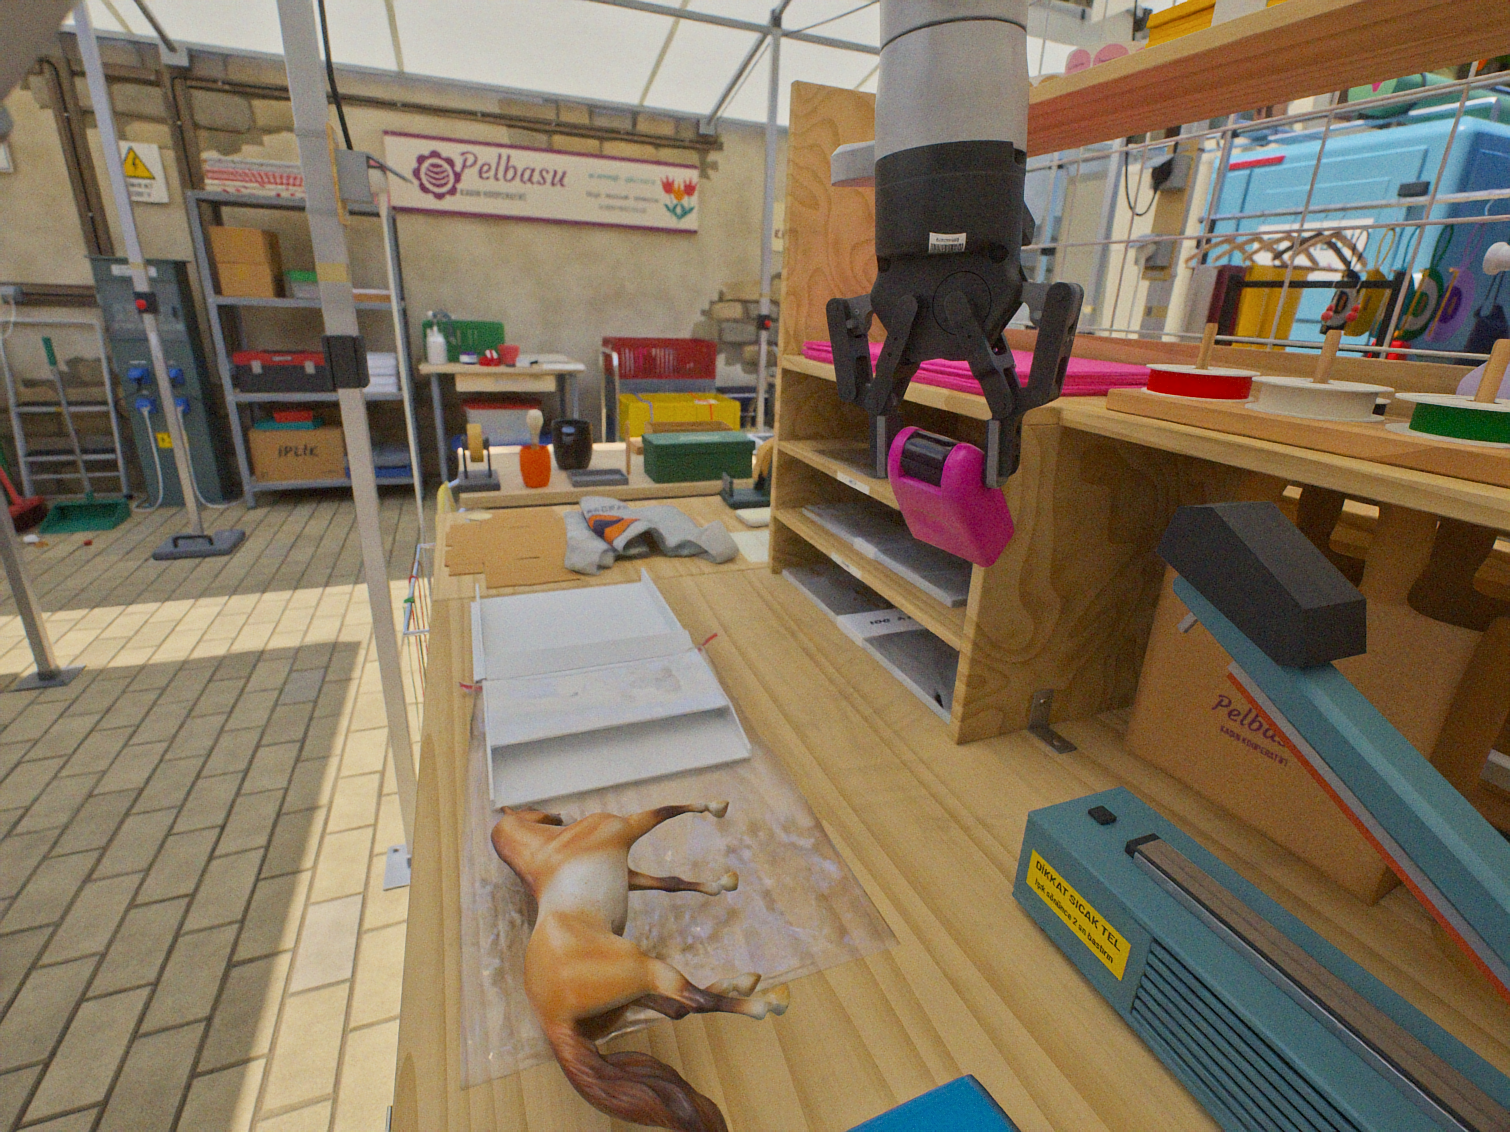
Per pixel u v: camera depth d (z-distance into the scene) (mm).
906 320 385
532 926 442
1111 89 600
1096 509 613
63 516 3343
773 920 454
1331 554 564
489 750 563
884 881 489
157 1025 1134
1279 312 701
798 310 911
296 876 1426
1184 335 790
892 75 343
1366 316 2478
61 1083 1047
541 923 365
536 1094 350
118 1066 1075
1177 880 390
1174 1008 363
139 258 2691
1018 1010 403
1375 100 611
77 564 2868
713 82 3862
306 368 3533
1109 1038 390
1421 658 449
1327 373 443
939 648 799
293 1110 1031
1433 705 444
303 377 3547
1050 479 583
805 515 970
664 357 4148
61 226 3375
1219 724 574
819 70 3779
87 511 3378
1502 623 450
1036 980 422
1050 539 604
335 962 1250
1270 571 319
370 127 3682
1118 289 869
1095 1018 401
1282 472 412
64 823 1535
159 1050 1097
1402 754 296
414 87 3698
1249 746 554
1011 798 577
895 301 395
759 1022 390
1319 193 3221
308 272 3416
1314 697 313
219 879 1410
